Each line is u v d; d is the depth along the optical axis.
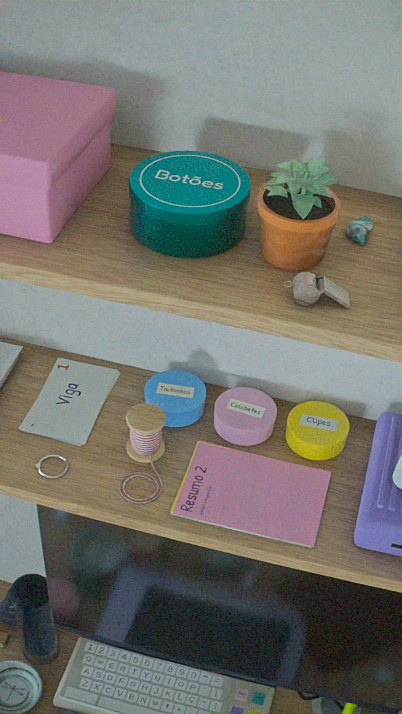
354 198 0.870
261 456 1.025
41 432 1.038
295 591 1.047
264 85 0.838
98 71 0.873
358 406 1.072
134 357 1.116
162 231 0.771
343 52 0.795
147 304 0.760
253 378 1.087
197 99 0.867
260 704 1.372
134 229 0.800
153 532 0.966
